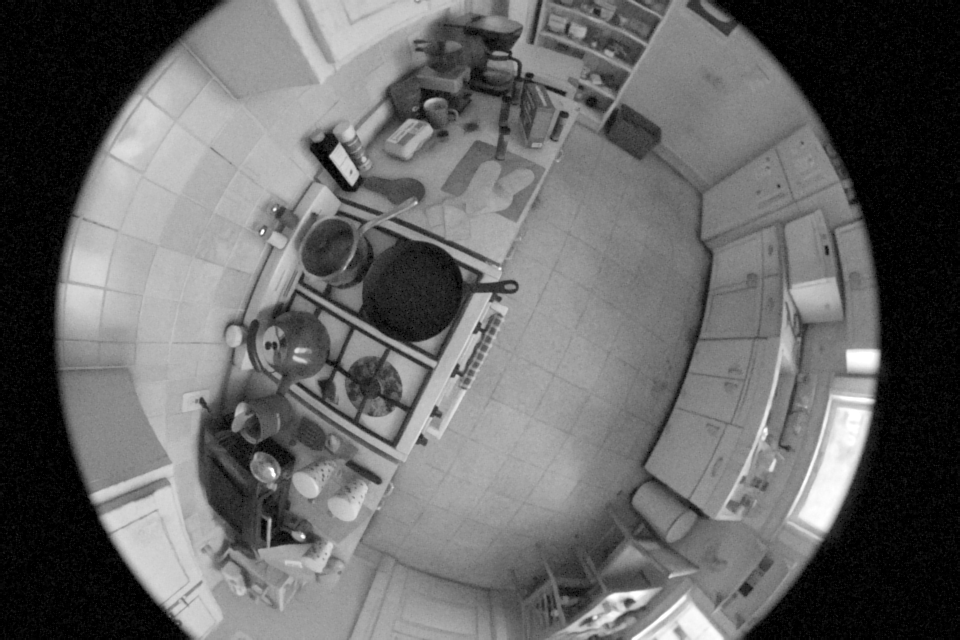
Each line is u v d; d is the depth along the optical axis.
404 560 1.509
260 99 0.246
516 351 1.569
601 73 1.102
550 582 1.091
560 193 1.607
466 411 1.557
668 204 1.607
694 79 0.628
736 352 1.011
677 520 0.956
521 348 1.569
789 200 0.487
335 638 0.529
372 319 0.606
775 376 0.637
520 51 0.771
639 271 1.585
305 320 0.584
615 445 1.541
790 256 0.606
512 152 0.678
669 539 0.938
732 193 1.108
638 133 1.339
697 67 0.505
